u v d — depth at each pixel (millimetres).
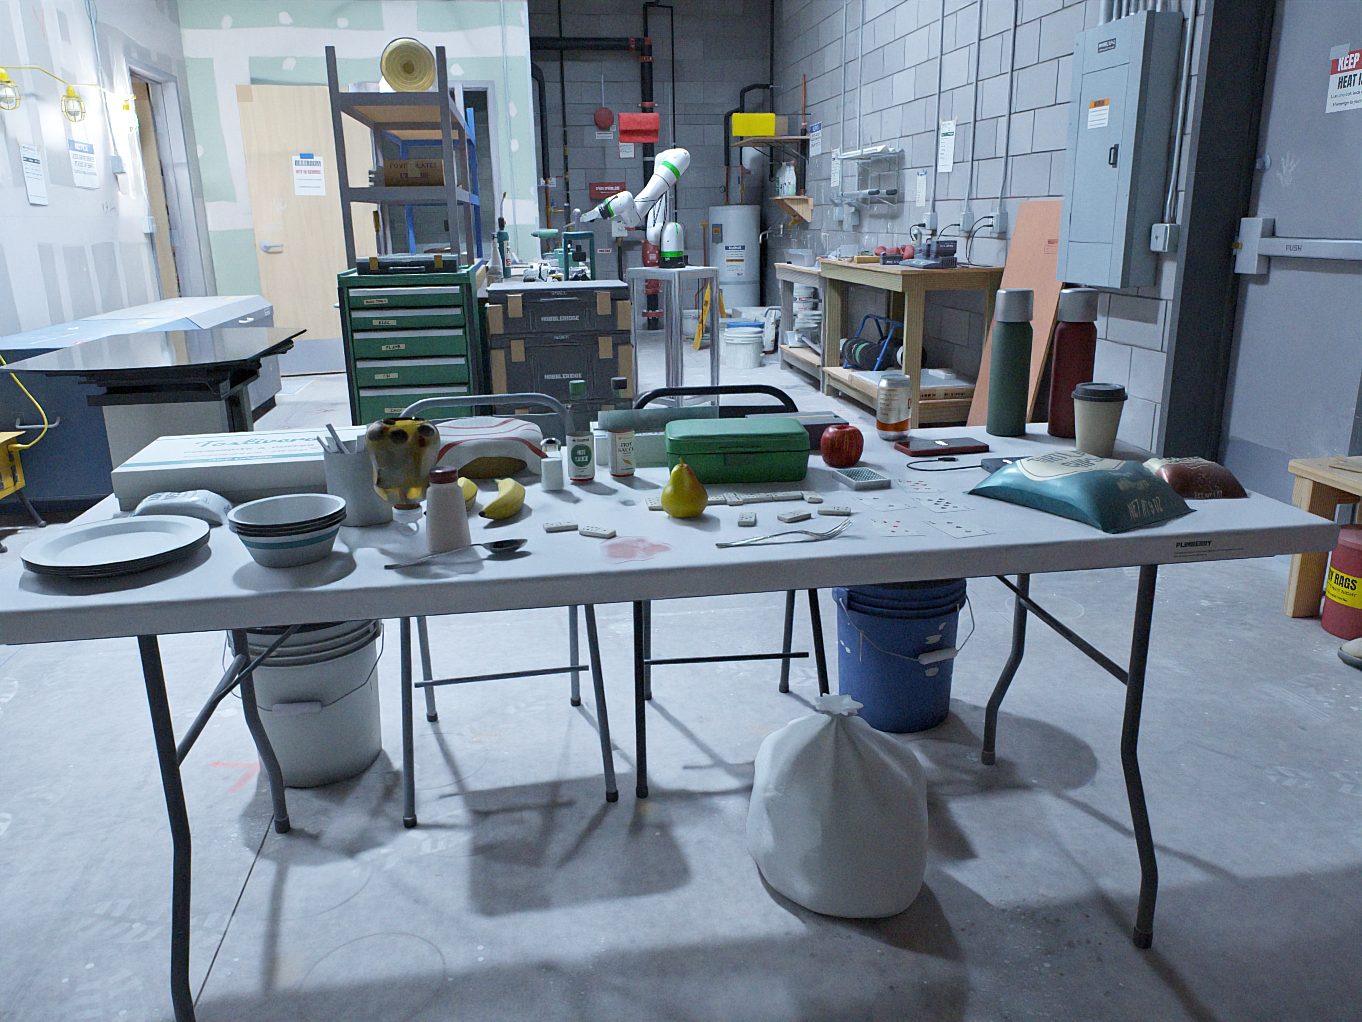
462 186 5348
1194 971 1631
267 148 7585
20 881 1912
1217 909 1773
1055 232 4732
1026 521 1471
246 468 1631
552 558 1352
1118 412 1804
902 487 1661
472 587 1278
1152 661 2740
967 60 5654
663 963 1671
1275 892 1814
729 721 2461
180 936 1465
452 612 1286
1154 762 2244
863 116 7403
